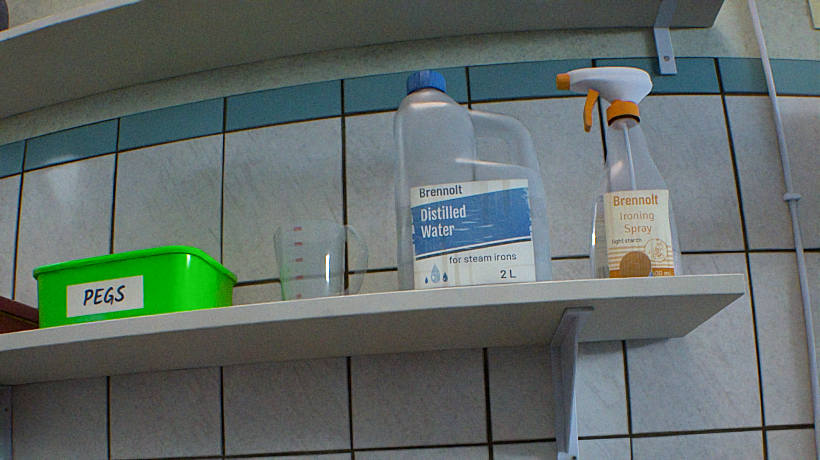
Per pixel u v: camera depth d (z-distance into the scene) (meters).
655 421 0.725
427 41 0.775
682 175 0.735
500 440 0.741
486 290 0.547
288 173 0.784
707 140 0.733
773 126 0.726
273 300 0.777
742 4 0.737
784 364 0.712
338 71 0.785
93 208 0.810
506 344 0.728
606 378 0.733
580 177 0.747
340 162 0.778
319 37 0.756
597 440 0.730
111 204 0.808
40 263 0.815
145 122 0.809
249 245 0.783
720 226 0.728
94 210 0.810
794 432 0.707
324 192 0.778
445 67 0.771
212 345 0.648
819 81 0.722
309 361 0.768
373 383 0.759
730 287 0.526
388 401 0.756
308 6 0.694
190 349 0.660
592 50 0.753
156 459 0.784
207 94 0.803
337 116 0.783
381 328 0.616
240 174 0.790
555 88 0.755
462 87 0.767
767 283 0.718
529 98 0.759
